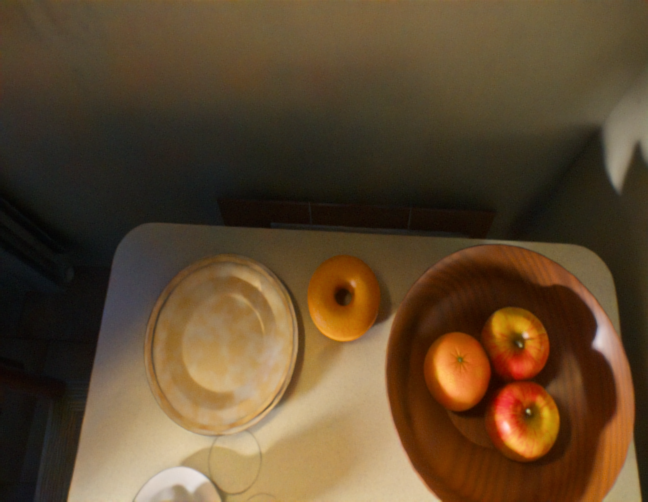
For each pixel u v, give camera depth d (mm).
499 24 617
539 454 535
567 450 570
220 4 622
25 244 1186
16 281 1259
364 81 723
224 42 677
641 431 636
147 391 635
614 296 643
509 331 566
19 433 1378
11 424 1386
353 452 602
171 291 655
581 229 824
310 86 741
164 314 647
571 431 577
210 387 628
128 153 940
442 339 576
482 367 554
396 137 835
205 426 598
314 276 631
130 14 646
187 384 627
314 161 918
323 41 662
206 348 642
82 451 617
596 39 627
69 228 1272
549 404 539
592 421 568
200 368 635
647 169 645
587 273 654
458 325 628
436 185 960
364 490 589
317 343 643
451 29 630
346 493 589
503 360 559
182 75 740
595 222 777
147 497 585
